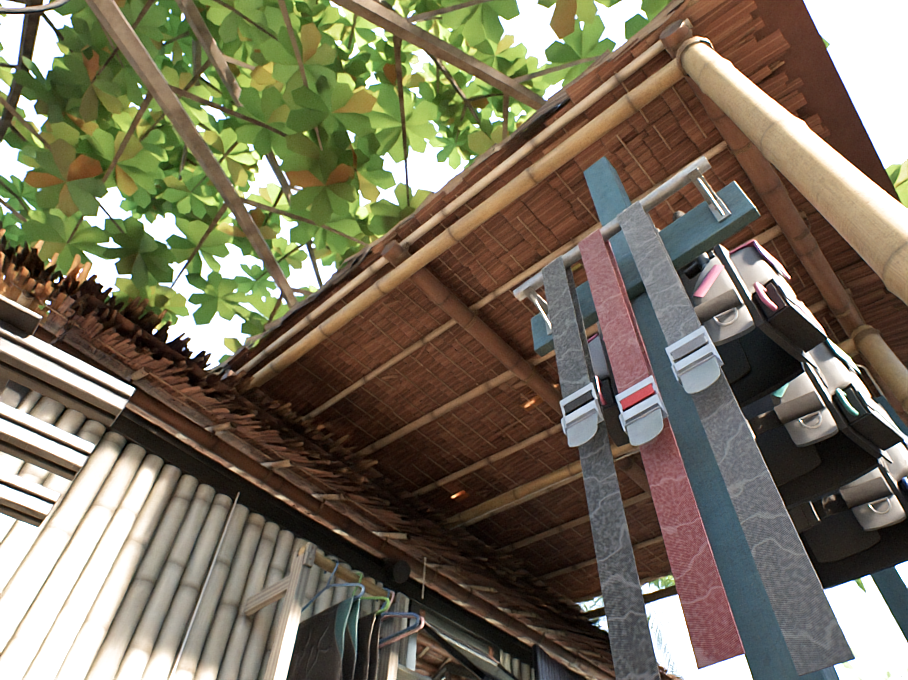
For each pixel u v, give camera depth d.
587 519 3.440
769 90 1.861
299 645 2.213
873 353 2.211
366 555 3.065
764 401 1.583
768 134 1.177
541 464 3.181
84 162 3.766
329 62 3.532
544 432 2.987
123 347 2.296
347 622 2.143
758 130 1.221
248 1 4.312
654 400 0.826
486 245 2.325
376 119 3.783
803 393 1.325
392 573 3.051
